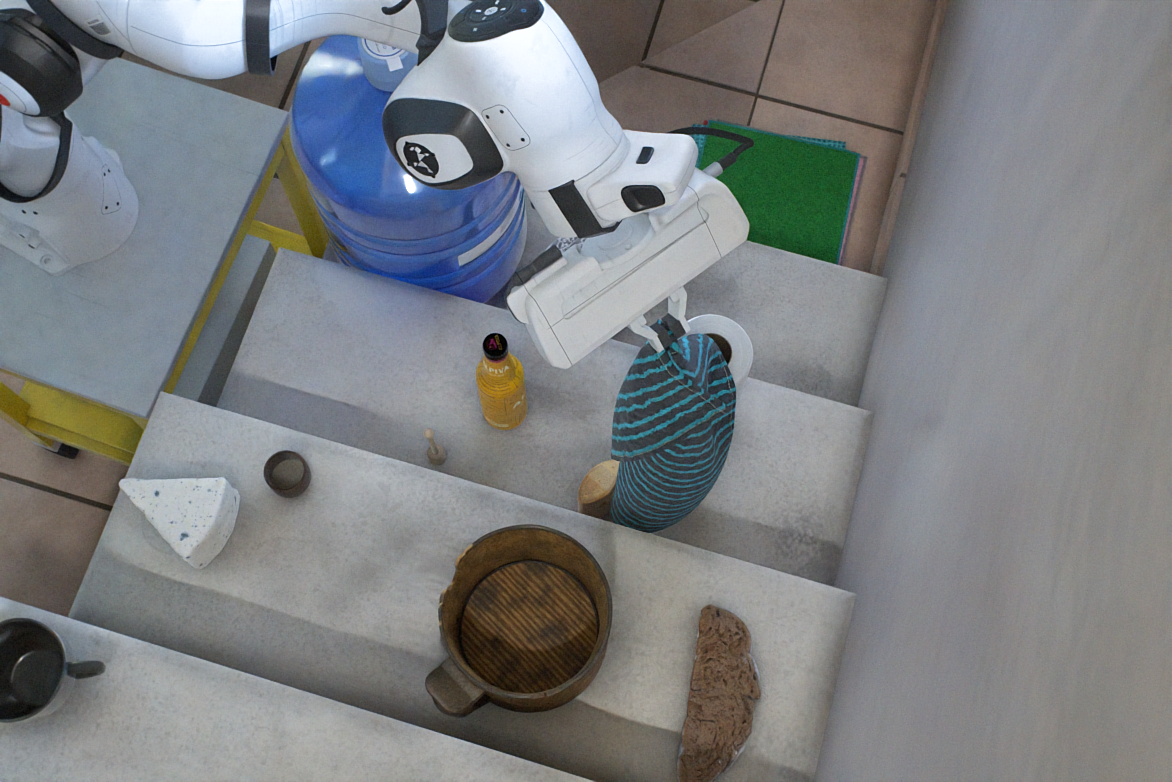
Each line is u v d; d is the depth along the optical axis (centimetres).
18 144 146.4
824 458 160.2
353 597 137.4
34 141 149.7
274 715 116.4
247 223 179.6
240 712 116.5
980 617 86.0
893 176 210.0
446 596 124.3
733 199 108.1
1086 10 105.7
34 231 167.6
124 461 210.7
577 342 108.4
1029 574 77.7
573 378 163.5
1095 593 65.5
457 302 166.9
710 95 215.6
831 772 123.6
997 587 83.9
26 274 173.6
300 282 167.7
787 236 206.8
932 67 207.3
